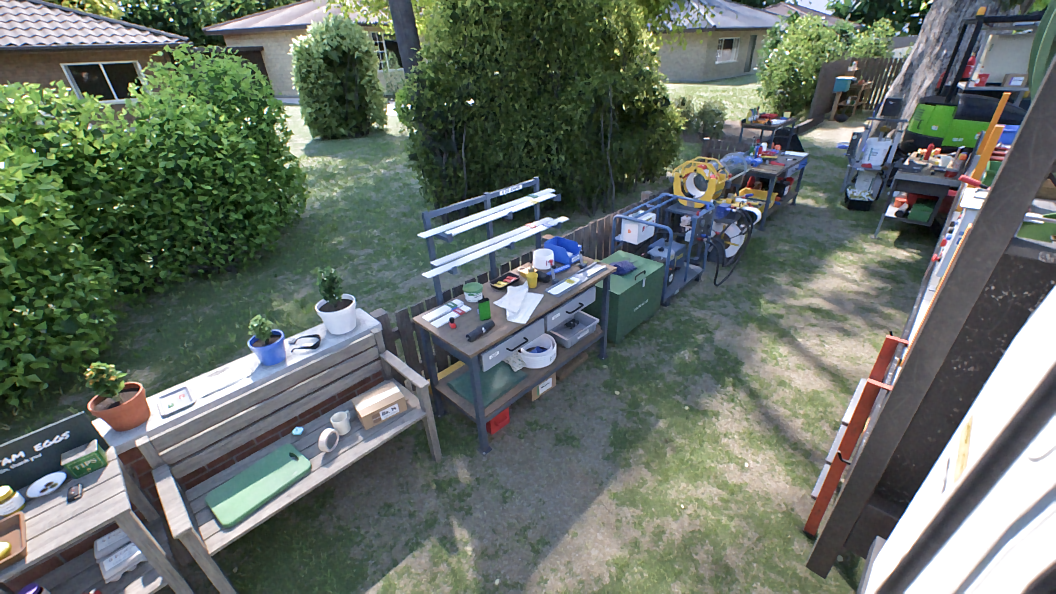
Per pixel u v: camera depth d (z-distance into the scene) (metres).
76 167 3.925
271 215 5.366
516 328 2.509
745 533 2.236
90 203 3.886
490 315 2.590
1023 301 0.947
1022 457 0.541
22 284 2.877
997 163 3.504
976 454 0.709
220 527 1.896
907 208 5.269
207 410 2.137
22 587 1.775
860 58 13.488
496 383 2.881
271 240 5.130
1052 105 0.784
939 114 6.481
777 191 6.163
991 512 0.554
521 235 2.895
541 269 3.137
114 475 1.704
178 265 4.832
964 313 0.981
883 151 6.528
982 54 6.766
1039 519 0.444
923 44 9.215
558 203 6.854
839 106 14.310
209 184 4.390
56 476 1.689
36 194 2.939
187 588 1.850
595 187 6.296
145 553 1.684
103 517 1.550
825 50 13.558
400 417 2.427
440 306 2.734
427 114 5.886
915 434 1.196
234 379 2.255
